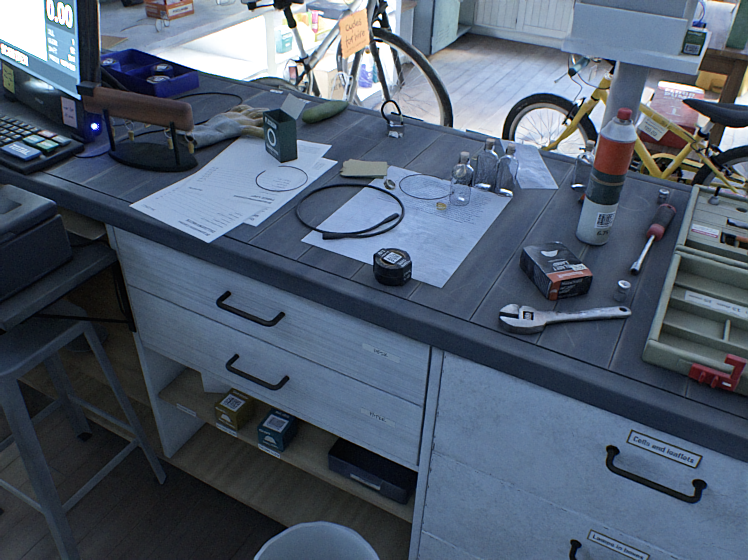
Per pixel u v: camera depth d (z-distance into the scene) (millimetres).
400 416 1129
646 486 874
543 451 989
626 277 1053
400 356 1050
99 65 1345
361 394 1151
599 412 897
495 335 927
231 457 1695
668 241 1146
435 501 1193
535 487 1041
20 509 1659
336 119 1548
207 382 1541
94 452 1815
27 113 1537
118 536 1608
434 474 1152
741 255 1066
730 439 798
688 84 4496
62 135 1439
